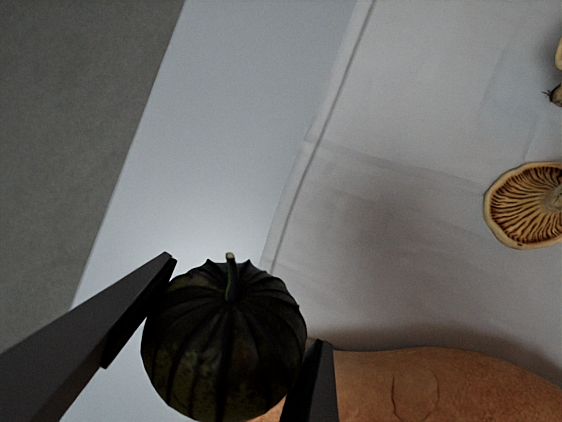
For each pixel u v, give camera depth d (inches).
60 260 51.37
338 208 12.93
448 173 12.40
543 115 11.93
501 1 11.89
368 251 12.88
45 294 51.97
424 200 12.55
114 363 14.40
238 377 3.95
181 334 4.09
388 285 12.86
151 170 13.76
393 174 12.63
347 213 12.90
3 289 52.78
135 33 48.13
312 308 13.25
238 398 4.00
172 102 13.50
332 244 13.03
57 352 3.41
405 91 12.42
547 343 12.31
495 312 12.47
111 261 14.17
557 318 12.23
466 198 12.37
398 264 12.78
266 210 13.29
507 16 11.89
